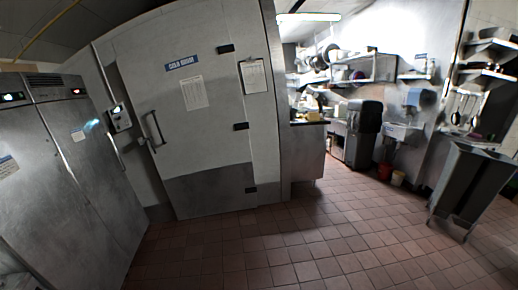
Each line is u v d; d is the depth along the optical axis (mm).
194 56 1029
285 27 1867
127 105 1377
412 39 662
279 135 1557
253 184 1859
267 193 2007
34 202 758
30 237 724
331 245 1393
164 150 1645
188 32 883
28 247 706
